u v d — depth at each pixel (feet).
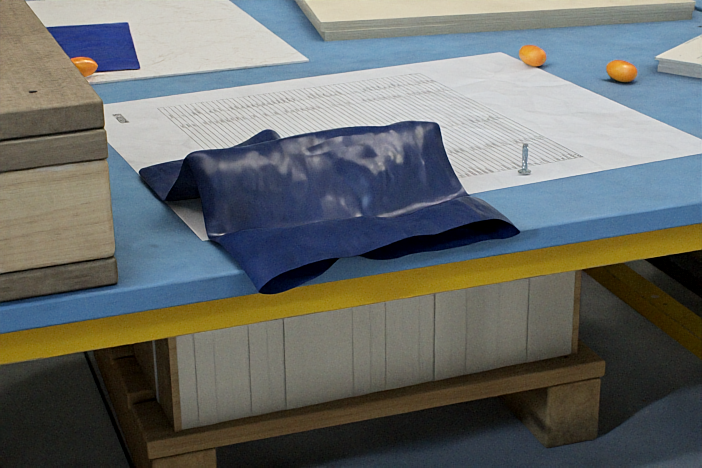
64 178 3.214
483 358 5.886
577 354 6.044
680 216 3.849
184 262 3.490
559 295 5.915
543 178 4.044
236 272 3.434
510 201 3.871
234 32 5.769
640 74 5.105
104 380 6.625
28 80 3.352
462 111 4.689
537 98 4.824
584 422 6.064
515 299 5.843
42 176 3.193
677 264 6.808
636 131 4.455
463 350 5.834
